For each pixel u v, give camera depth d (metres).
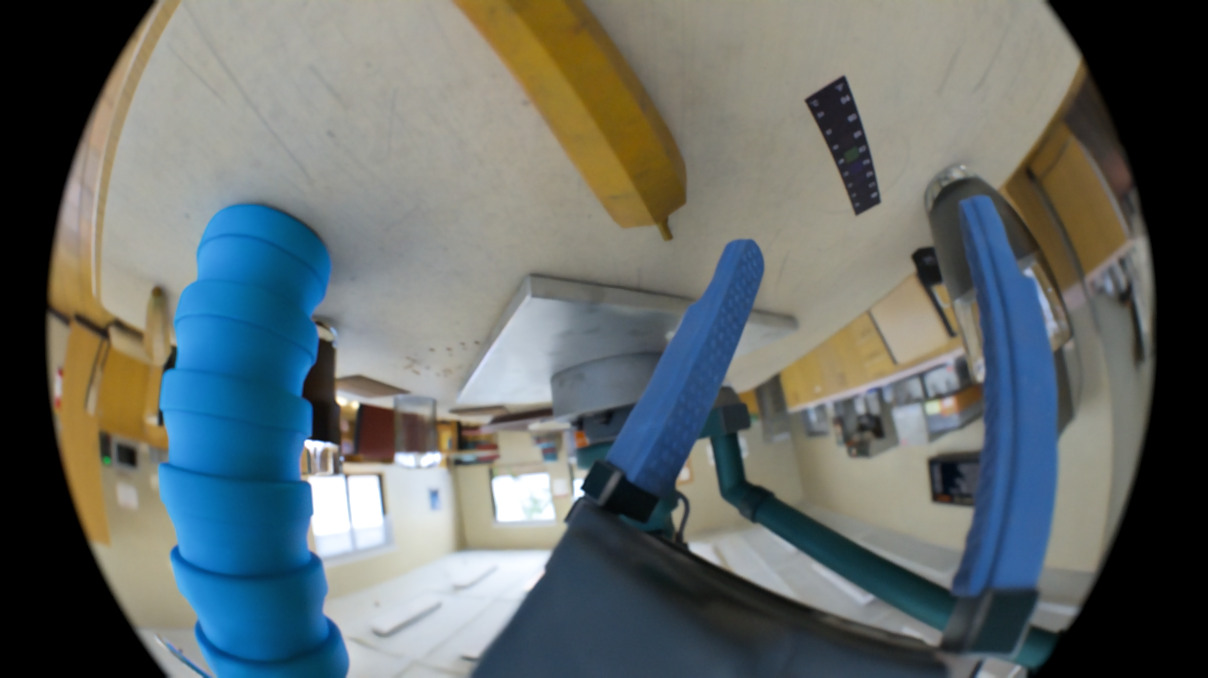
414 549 4.890
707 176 0.124
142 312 0.078
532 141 0.097
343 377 0.291
